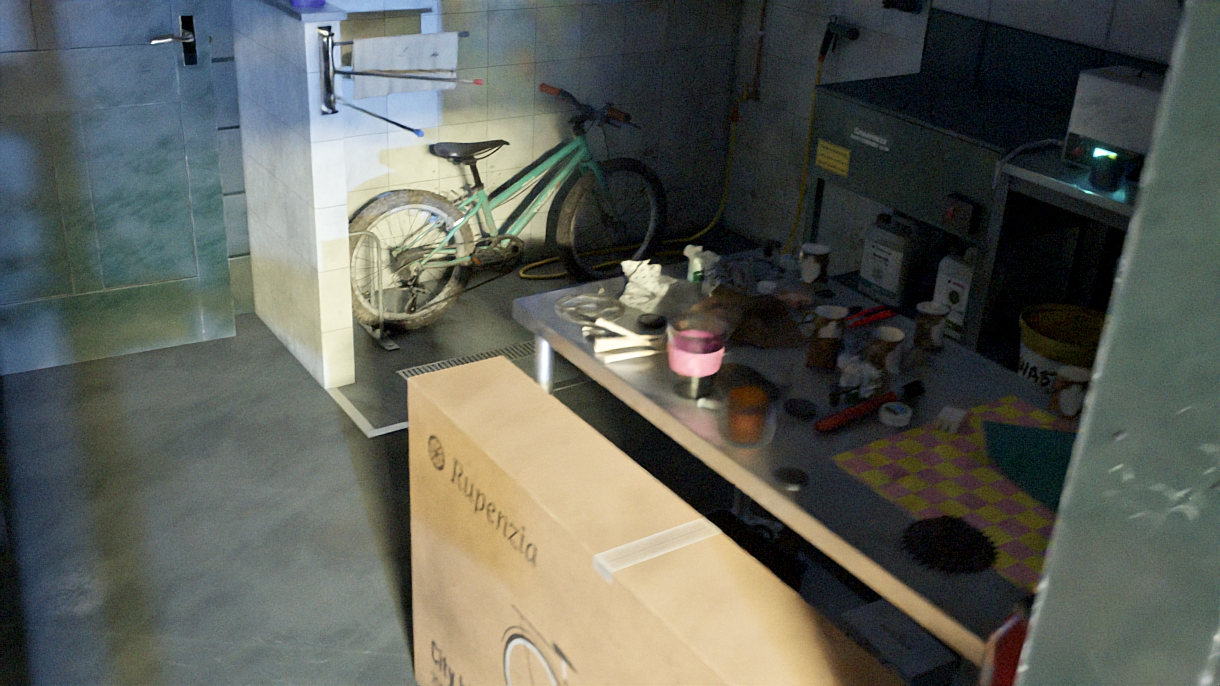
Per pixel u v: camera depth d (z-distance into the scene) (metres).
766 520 2.784
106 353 3.869
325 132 3.438
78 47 3.480
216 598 2.824
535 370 2.383
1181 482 0.904
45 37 3.414
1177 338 0.883
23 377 3.743
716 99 5.047
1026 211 3.484
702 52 4.910
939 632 1.545
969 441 1.938
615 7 4.593
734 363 2.135
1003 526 1.717
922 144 3.571
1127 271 0.906
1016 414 2.030
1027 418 2.019
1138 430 0.926
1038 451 1.883
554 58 4.530
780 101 4.845
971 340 3.512
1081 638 1.012
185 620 2.747
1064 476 1.848
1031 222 3.519
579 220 4.892
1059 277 3.793
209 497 3.201
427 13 4.174
